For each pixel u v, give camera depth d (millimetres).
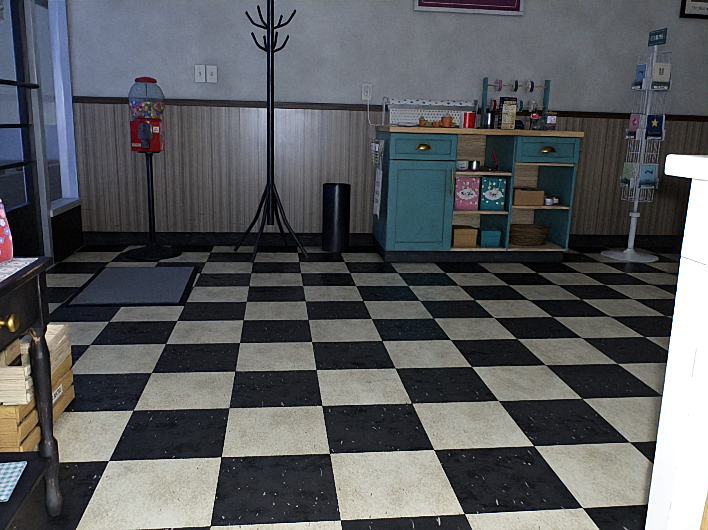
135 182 4413
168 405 2033
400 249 4120
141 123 3956
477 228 4317
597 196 4833
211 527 1433
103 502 1513
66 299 3159
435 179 4047
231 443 1807
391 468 1700
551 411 2066
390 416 2001
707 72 4710
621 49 4595
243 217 4557
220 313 3003
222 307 3099
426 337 2747
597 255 4610
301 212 4598
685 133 4798
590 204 4842
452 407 2076
